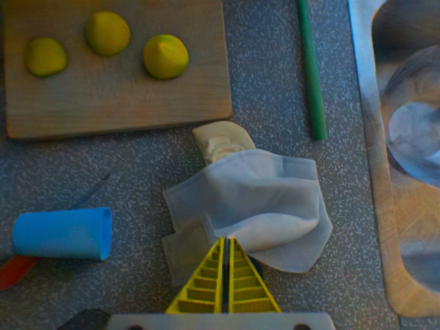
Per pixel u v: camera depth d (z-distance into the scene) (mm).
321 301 430
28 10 457
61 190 456
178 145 455
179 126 452
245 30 465
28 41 453
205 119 435
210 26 445
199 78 439
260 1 468
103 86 444
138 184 453
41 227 382
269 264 413
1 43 478
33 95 447
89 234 385
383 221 433
